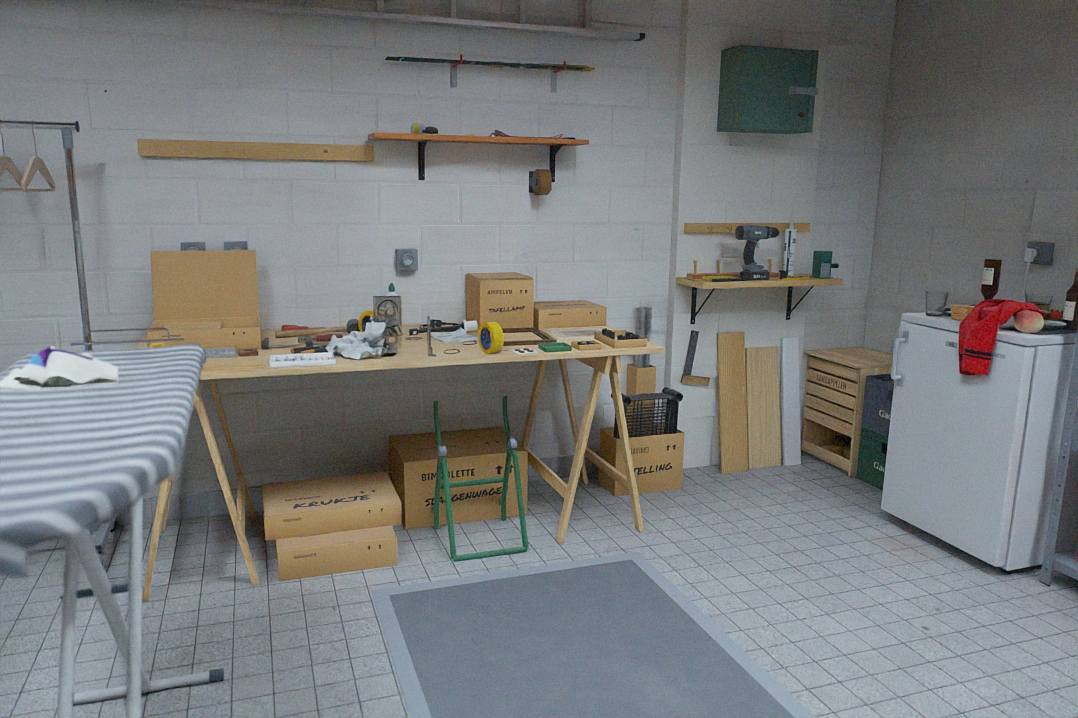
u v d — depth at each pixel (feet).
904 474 10.365
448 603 8.519
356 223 10.610
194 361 6.153
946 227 11.944
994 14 10.988
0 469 3.795
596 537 10.207
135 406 4.881
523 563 9.477
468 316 11.149
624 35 10.976
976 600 8.743
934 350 9.798
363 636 7.897
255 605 8.449
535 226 11.407
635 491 10.194
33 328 9.633
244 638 7.831
